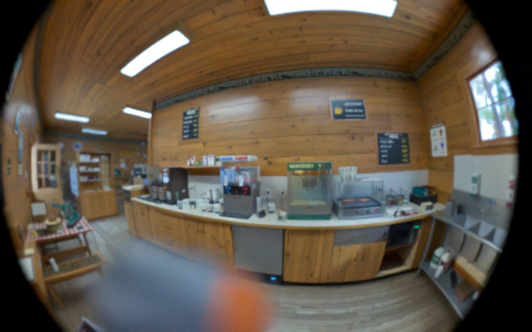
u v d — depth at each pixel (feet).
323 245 4.770
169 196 9.317
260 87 7.631
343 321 2.698
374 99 5.949
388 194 5.496
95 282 0.212
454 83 2.222
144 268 0.339
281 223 5.305
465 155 2.237
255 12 3.835
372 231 4.253
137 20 2.957
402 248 4.534
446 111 3.175
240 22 4.294
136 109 10.551
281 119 7.301
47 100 3.497
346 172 5.384
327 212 5.199
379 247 4.104
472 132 1.738
